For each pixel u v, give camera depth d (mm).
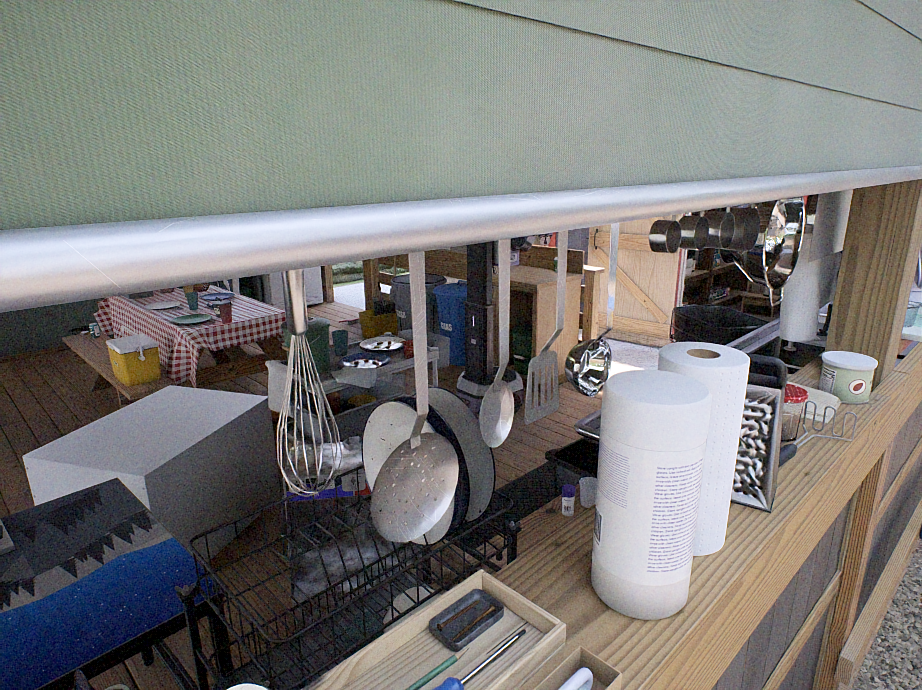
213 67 209
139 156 199
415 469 684
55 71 179
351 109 251
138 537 1726
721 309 3970
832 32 624
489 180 317
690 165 469
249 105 221
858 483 1355
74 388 5012
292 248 232
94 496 1942
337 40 240
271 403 2815
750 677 1217
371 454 1120
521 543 1468
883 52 768
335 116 246
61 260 180
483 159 310
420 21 266
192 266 208
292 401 2799
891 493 2090
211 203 218
